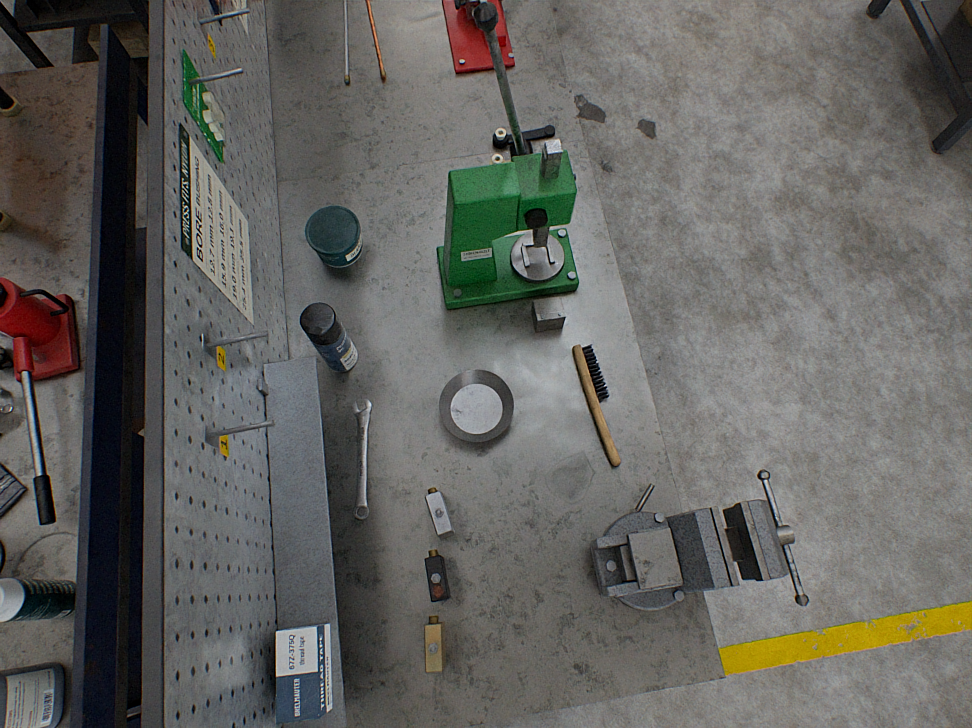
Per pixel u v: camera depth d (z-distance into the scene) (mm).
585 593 1184
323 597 1016
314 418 1113
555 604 1178
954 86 2448
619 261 2423
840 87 2696
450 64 1594
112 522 1200
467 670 1141
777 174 2552
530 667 1143
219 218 1032
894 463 2170
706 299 2371
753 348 2307
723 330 2330
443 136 1522
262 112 1444
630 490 1247
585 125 2631
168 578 684
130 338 1377
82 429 1286
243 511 936
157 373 745
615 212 2494
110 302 1317
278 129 1529
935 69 2519
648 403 1305
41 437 1213
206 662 742
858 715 1918
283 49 1610
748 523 1050
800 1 2854
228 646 810
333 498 1241
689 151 2589
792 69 2728
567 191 1074
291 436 1102
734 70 2726
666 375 2273
